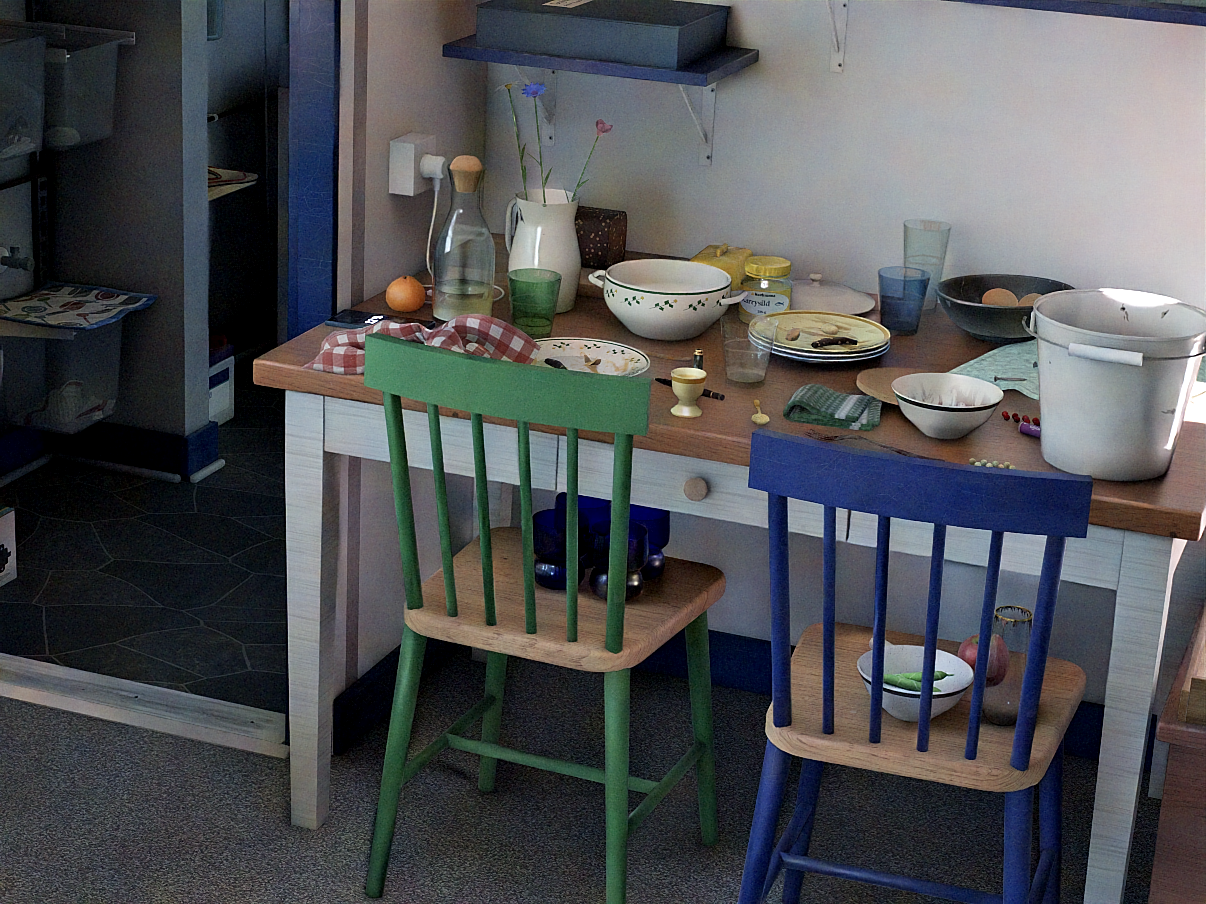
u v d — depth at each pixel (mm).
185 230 4920
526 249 3652
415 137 3766
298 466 3464
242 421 5473
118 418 5106
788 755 3051
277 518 4900
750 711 4130
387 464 3920
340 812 3712
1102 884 3210
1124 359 2964
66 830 3616
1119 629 3091
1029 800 2967
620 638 3219
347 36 3535
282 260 5733
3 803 3688
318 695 3576
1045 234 3792
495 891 3504
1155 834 3770
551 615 3332
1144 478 3071
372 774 3838
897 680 3061
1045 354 3066
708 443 3183
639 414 3047
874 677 2947
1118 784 3157
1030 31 3708
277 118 5946
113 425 5099
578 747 3966
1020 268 3823
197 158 4919
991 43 3735
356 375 3349
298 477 3470
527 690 4168
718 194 3969
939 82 3782
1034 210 3788
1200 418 3341
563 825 3706
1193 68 3637
